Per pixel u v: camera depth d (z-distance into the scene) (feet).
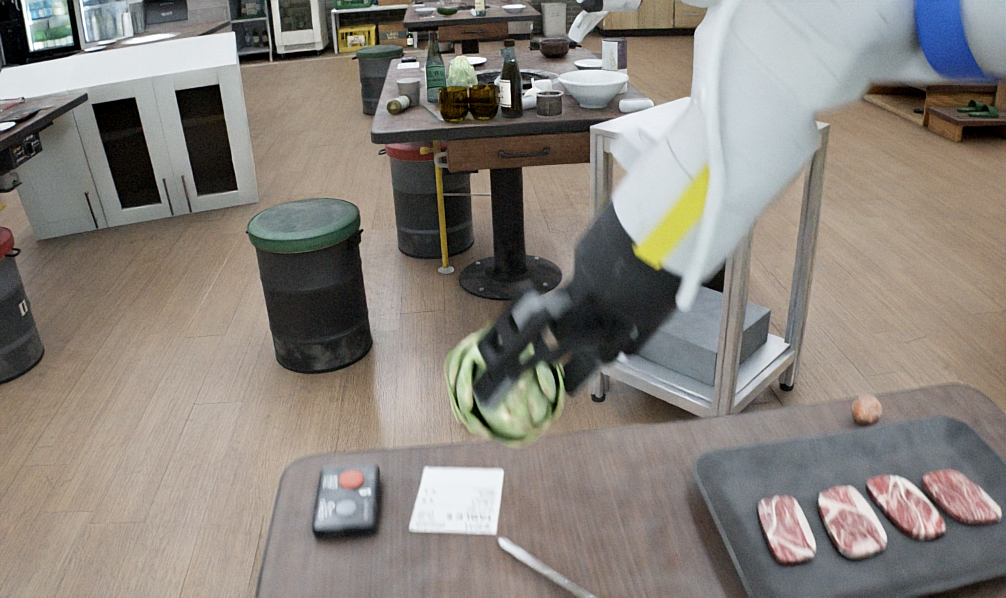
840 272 9.099
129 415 6.754
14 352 7.273
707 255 1.324
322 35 25.873
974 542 1.983
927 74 1.171
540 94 7.079
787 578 1.942
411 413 6.776
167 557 5.128
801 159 1.262
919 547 1.993
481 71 8.703
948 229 10.269
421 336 8.025
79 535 5.280
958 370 7.002
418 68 9.123
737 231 1.348
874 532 2.038
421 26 13.798
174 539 5.301
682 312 6.597
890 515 2.102
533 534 2.174
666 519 2.207
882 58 1.130
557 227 10.651
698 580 1.982
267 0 24.988
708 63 1.205
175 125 10.693
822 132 5.774
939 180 12.251
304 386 7.199
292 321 7.164
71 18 23.758
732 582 1.967
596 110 6.826
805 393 6.822
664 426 2.623
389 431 6.539
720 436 2.556
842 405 2.676
